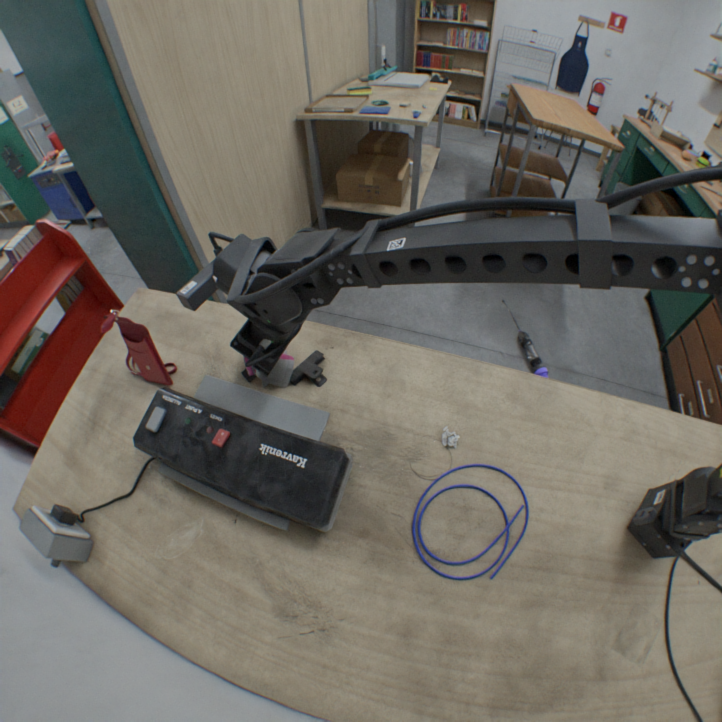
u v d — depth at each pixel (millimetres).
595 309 1792
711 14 1095
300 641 351
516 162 1899
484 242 187
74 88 550
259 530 439
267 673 321
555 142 3390
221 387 528
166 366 593
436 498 462
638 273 144
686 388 1260
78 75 515
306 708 293
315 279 275
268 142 1381
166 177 888
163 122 773
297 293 301
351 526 444
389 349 603
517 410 532
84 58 472
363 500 465
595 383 1518
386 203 1969
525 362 1600
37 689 131
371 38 2603
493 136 3313
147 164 824
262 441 435
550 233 166
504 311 1779
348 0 1433
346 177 1862
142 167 809
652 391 1471
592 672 287
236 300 306
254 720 249
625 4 1624
